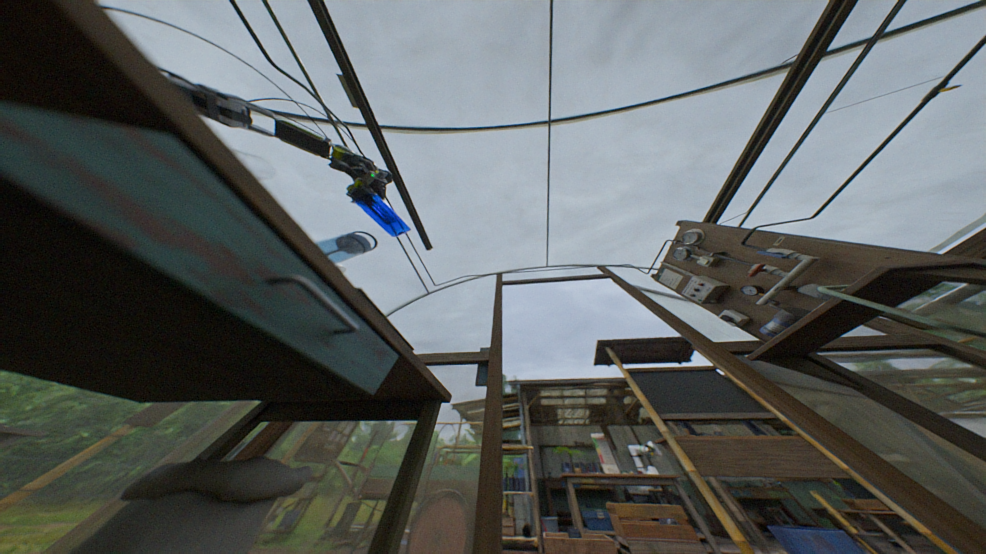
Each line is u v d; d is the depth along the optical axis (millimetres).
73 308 190
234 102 446
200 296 181
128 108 167
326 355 284
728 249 948
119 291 172
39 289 172
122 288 170
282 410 680
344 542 2434
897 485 474
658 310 1198
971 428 3480
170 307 187
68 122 132
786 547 1160
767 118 945
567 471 2986
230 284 197
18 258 149
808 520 3982
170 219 167
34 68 152
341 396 352
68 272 158
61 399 5532
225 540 307
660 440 1661
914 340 833
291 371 282
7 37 142
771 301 776
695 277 1072
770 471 1348
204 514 304
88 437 5647
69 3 136
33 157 121
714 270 1028
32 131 122
